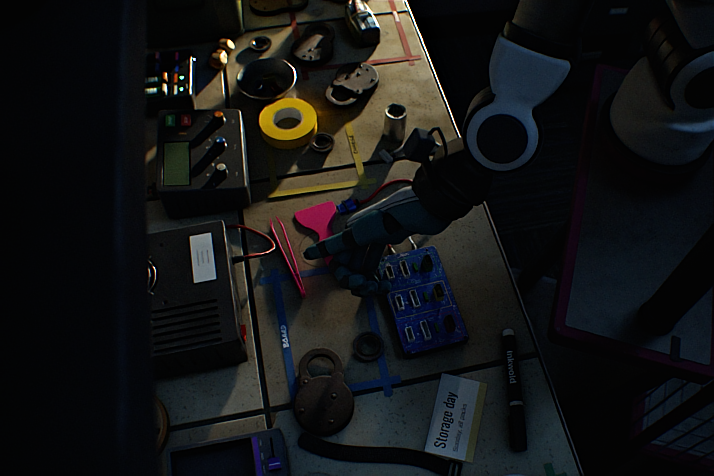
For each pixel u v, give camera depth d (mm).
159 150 746
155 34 905
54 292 177
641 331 760
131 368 174
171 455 597
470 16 2249
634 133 840
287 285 727
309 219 774
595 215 849
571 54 527
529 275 1546
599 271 802
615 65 2176
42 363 165
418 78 916
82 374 164
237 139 781
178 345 614
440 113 881
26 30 236
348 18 942
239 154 769
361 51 941
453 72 2216
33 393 161
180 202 739
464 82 2192
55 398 160
